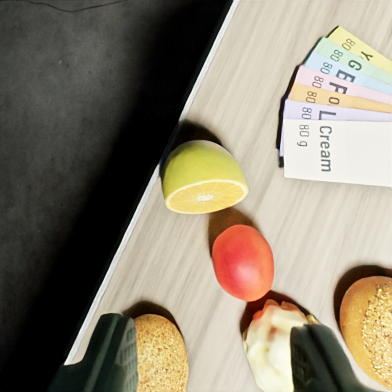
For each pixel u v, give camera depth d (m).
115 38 1.559
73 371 0.082
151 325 0.318
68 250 1.338
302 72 0.352
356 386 0.072
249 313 0.315
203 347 0.320
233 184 0.296
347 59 0.343
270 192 0.338
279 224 0.327
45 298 1.314
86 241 1.323
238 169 0.302
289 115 0.341
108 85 1.498
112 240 1.288
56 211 1.406
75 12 1.691
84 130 1.473
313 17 0.374
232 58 0.393
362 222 0.305
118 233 1.288
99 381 0.079
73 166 1.440
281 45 0.378
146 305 0.348
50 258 1.355
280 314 0.288
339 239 0.307
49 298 1.308
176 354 0.304
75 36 1.646
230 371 0.307
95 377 0.080
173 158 0.314
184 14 1.468
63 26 1.692
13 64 1.736
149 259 0.360
